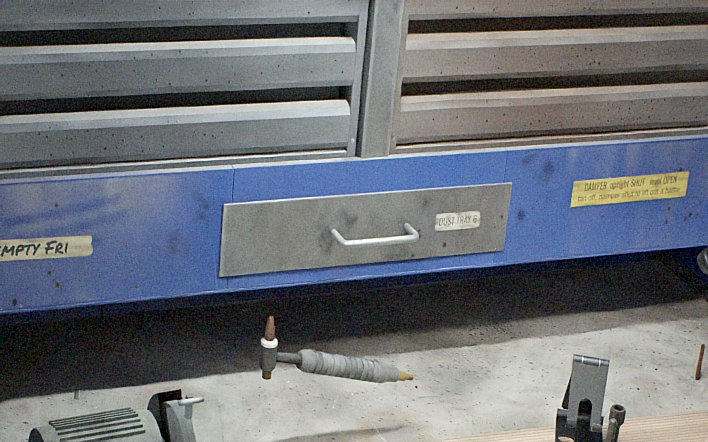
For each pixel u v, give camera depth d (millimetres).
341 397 2268
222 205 2103
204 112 2066
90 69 1974
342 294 2536
